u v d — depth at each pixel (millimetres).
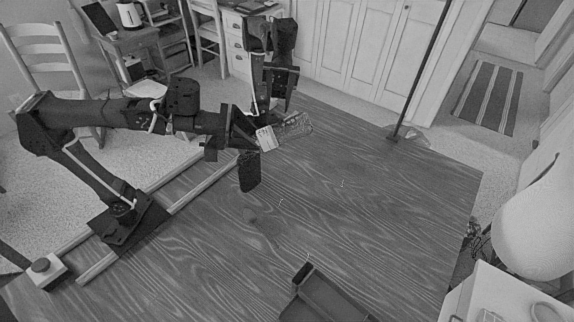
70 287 788
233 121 720
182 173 1106
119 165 2199
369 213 1026
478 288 881
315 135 1320
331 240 940
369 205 1052
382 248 931
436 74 2449
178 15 2938
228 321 752
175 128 645
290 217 994
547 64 3830
